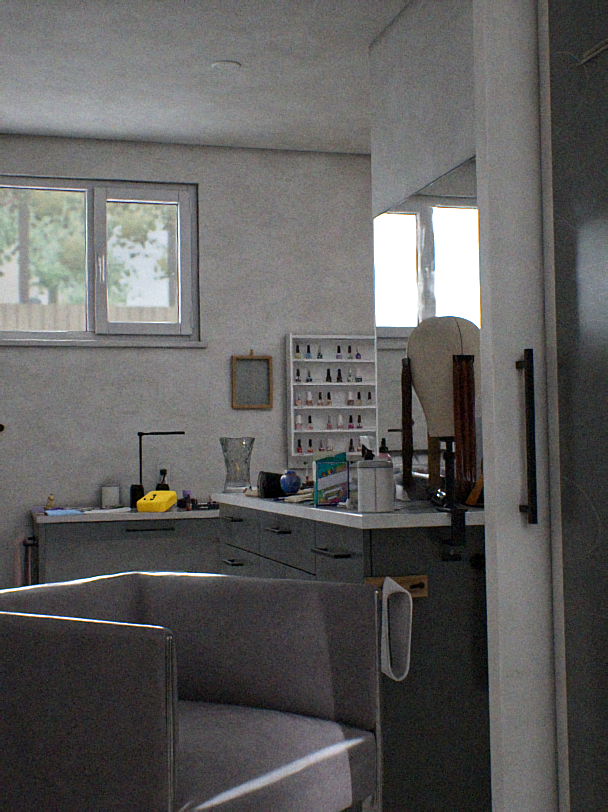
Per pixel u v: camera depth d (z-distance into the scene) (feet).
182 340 19.187
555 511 5.179
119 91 16.414
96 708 6.206
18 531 18.181
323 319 19.717
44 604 7.859
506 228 5.256
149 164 19.033
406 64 13.425
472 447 8.401
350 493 11.061
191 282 19.208
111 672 6.161
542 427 5.256
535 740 5.171
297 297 19.610
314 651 7.740
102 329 18.766
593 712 4.802
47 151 18.594
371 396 19.842
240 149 19.466
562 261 5.040
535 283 5.282
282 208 19.616
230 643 7.928
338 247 19.854
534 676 5.185
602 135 4.713
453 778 8.692
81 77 15.787
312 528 9.930
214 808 6.285
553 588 5.201
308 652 7.747
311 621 7.800
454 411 8.416
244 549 12.720
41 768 6.416
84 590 8.271
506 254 5.250
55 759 6.357
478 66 5.340
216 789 6.380
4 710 6.598
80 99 16.754
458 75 11.955
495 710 5.190
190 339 19.225
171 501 16.930
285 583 8.141
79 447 18.500
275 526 11.202
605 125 4.690
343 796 7.339
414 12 13.172
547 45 5.239
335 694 7.710
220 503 13.830
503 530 5.179
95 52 14.823
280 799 6.772
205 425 19.072
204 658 7.987
